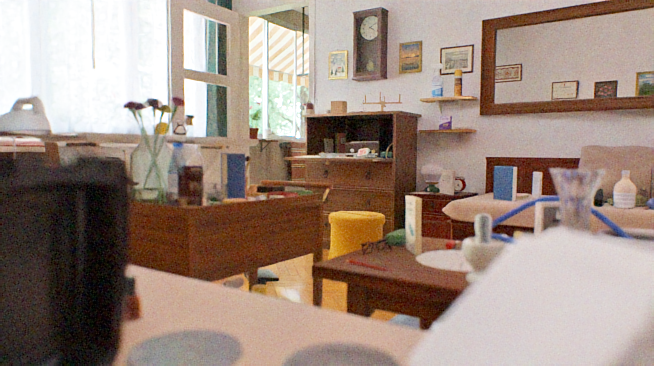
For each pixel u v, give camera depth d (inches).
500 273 17.21
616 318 12.26
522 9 134.21
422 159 152.89
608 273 13.51
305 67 316.30
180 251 55.48
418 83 152.28
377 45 154.15
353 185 148.23
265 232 65.34
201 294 36.74
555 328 13.47
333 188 152.45
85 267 19.98
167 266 56.92
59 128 142.95
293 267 130.68
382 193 142.86
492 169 138.90
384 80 158.76
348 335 28.78
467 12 142.63
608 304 12.76
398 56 155.56
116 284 19.99
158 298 35.77
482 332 15.57
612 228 50.65
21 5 132.19
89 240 19.82
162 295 36.49
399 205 144.05
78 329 20.03
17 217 16.46
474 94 142.77
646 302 11.92
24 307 17.18
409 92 154.12
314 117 157.45
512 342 14.27
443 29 146.90
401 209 145.35
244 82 196.08
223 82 185.23
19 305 16.94
